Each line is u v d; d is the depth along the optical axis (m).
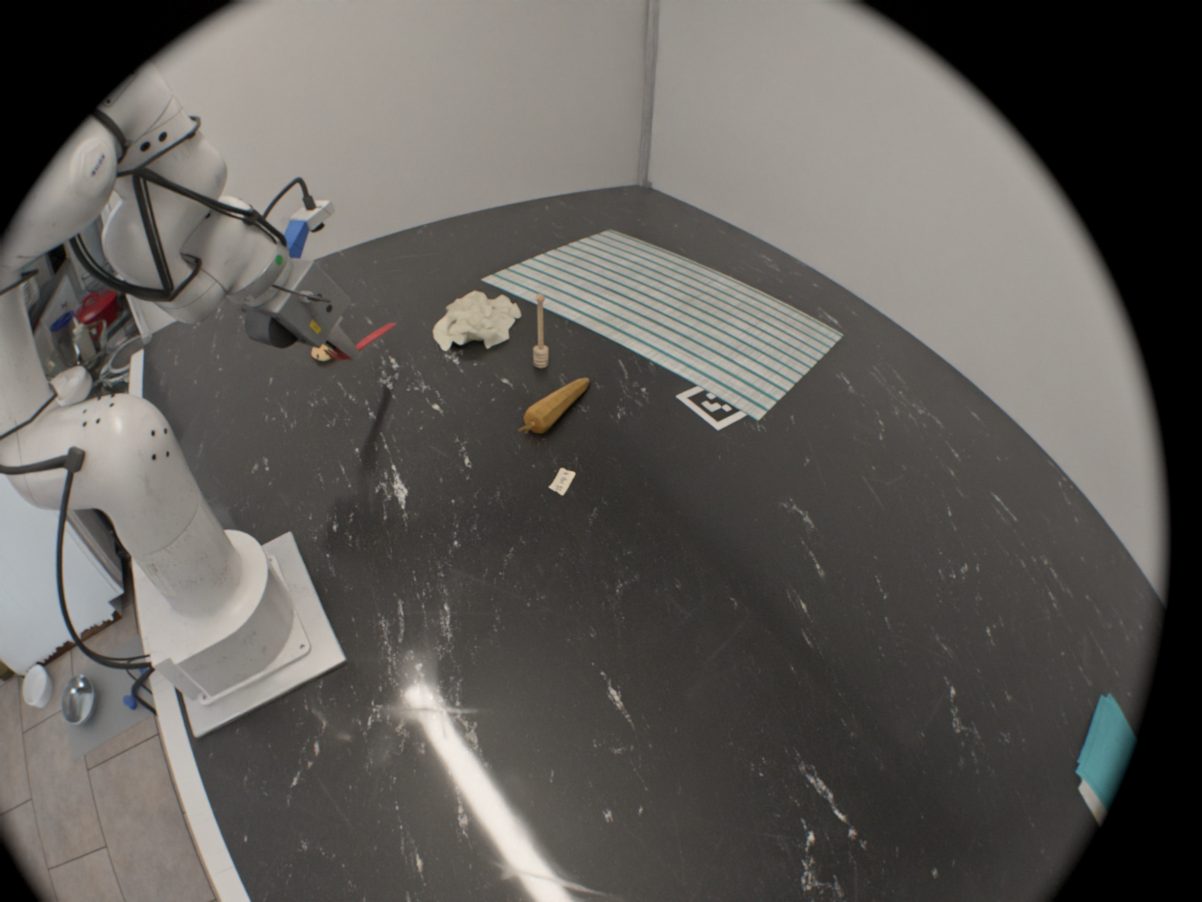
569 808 0.419
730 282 0.947
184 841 1.062
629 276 0.937
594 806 0.420
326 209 0.478
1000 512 0.618
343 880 0.372
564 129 1.093
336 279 0.955
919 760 0.424
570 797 0.425
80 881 0.902
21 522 1.003
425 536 0.582
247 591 0.439
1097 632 0.487
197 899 0.970
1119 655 0.458
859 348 0.839
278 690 0.464
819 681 0.482
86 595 1.300
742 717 0.465
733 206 1.126
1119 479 0.563
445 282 0.922
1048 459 0.702
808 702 0.470
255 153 0.772
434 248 1.022
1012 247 0.594
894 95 0.606
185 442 0.681
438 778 0.433
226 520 0.595
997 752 0.414
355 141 0.875
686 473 0.640
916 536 0.589
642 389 0.732
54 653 1.314
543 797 0.425
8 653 1.159
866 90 0.648
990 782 0.396
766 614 0.528
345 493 0.618
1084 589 0.532
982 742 0.424
